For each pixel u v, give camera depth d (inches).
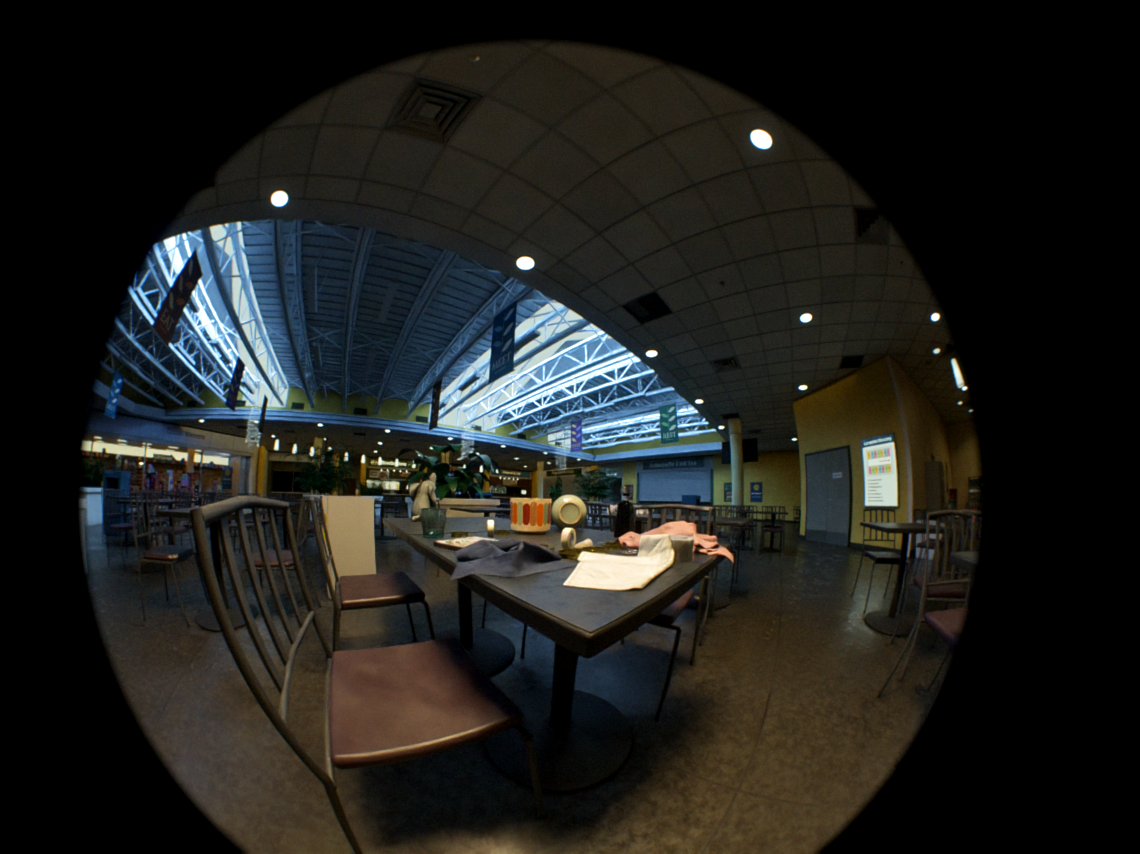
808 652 32.35
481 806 16.33
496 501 163.27
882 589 37.09
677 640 31.15
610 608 11.45
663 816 12.56
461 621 52.17
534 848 10.82
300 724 19.96
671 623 32.37
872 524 32.03
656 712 30.33
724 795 12.15
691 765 19.10
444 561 21.02
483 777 20.95
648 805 14.80
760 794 9.38
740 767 15.27
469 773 21.33
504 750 25.47
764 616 56.53
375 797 13.87
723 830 7.21
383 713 13.69
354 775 15.92
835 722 11.53
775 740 16.49
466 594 52.28
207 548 5.38
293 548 18.84
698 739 23.41
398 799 14.75
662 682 39.58
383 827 10.06
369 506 77.65
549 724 29.63
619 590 13.95
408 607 53.64
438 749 11.98
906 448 48.10
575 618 10.51
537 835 12.60
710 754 19.79
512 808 16.42
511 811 15.96
